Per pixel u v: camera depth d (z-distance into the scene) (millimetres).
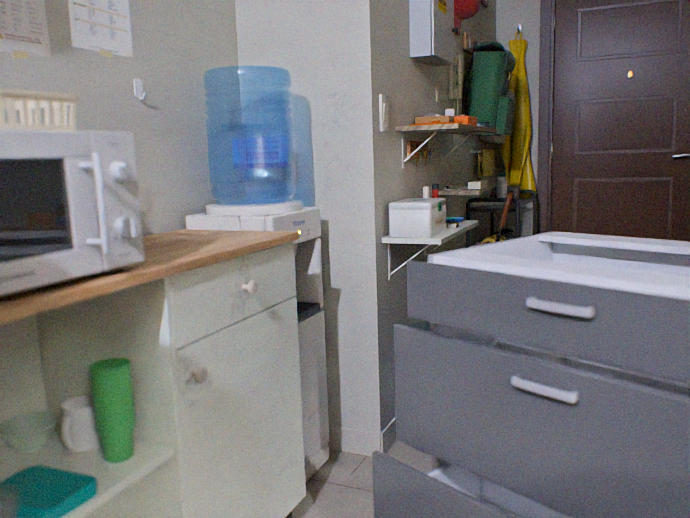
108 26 1641
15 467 1245
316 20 2047
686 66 3436
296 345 1759
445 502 1279
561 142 3763
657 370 1039
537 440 1182
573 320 1144
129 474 1201
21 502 1070
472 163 3361
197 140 1999
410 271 1443
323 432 2128
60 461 1264
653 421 1007
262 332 1589
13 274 945
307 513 1882
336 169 2105
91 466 1238
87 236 1072
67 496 1084
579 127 3709
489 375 1249
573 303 1139
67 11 1521
